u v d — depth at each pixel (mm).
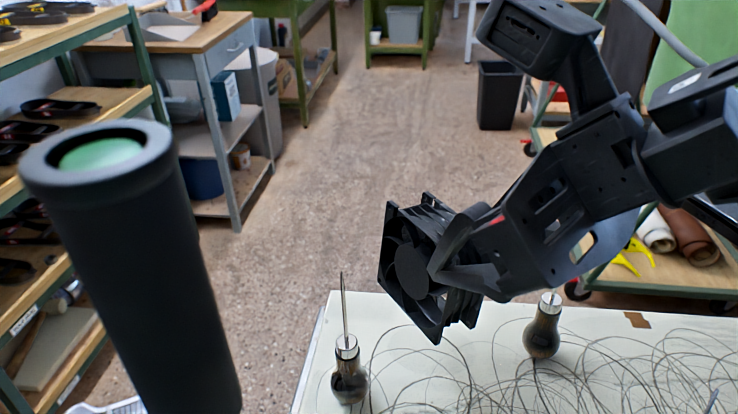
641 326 444
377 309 468
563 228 247
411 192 2444
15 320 1202
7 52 1138
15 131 1445
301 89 2940
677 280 1651
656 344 427
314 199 2407
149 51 1735
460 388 394
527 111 3264
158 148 121
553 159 237
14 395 1207
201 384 159
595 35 230
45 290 1293
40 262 1366
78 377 1437
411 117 3218
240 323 1736
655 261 1735
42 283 1281
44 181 108
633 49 1951
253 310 1788
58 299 1556
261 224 2239
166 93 2415
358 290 1865
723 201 214
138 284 129
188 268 139
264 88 2512
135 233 121
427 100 3461
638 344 427
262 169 2470
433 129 3056
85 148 126
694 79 206
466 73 3926
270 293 1861
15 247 1426
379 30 4046
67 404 1477
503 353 422
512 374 404
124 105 1581
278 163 2724
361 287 1879
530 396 386
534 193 216
